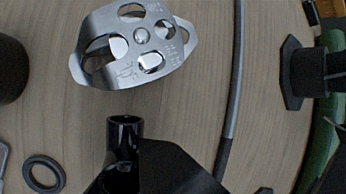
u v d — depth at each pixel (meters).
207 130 0.168
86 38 0.076
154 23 0.085
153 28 0.086
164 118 0.147
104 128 0.127
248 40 0.185
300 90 0.215
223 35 0.167
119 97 0.130
